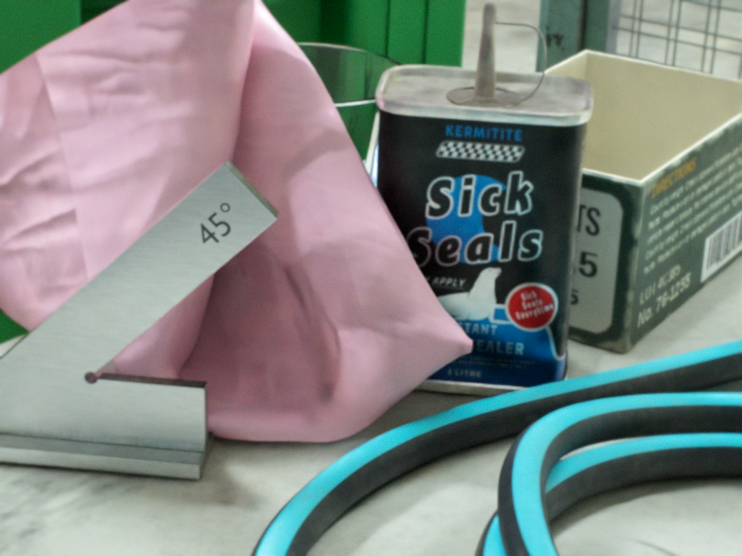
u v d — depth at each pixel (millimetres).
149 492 556
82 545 526
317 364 599
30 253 620
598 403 575
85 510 545
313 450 585
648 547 536
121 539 530
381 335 572
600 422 568
